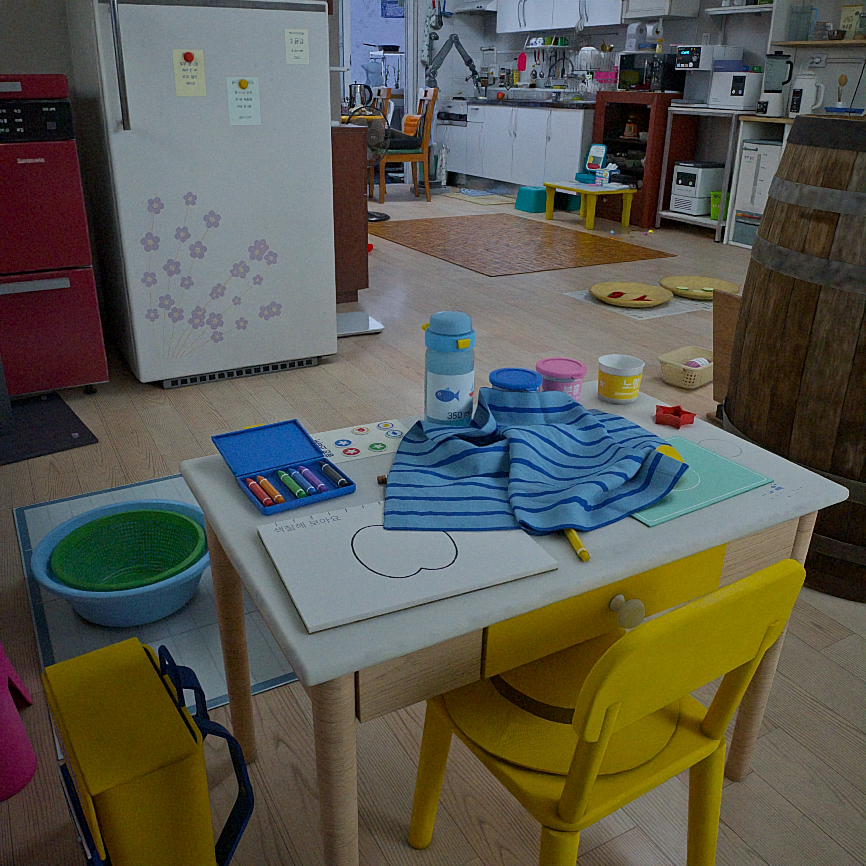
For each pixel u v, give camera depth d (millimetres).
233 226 2540
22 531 1795
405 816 1112
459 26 7807
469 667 780
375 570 780
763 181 4957
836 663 1419
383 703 741
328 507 911
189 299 2557
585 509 895
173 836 916
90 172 2786
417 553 809
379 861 1044
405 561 795
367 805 1128
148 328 2527
